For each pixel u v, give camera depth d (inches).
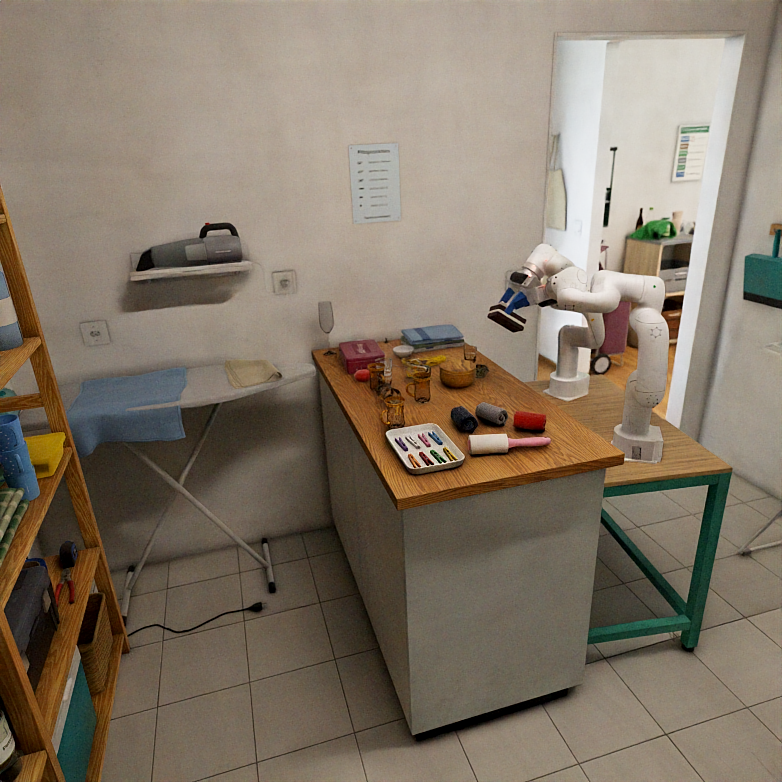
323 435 105.50
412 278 99.67
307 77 84.46
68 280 85.11
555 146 168.31
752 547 101.83
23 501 59.84
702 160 193.95
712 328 121.96
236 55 81.08
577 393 91.75
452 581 62.81
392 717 74.59
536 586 66.66
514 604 66.69
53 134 78.47
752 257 109.01
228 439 100.67
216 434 99.74
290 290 94.18
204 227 84.57
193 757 70.97
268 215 89.58
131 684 81.17
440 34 87.41
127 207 83.90
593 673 79.38
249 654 84.97
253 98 83.48
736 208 113.07
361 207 92.96
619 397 91.36
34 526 57.46
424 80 89.03
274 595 95.95
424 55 87.80
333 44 83.92
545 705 75.25
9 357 60.80
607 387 95.21
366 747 71.10
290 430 103.33
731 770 66.83
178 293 89.94
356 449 76.87
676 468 71.31
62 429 72.24
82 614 67.73
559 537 64.94
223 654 85.18
